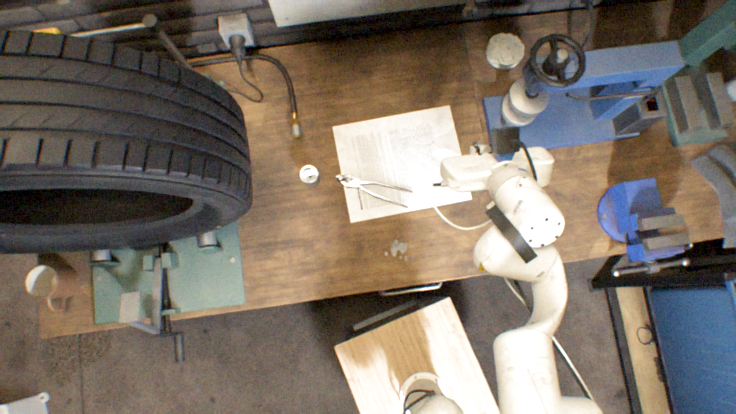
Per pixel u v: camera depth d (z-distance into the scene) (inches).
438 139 48.21
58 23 41.31
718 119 46.03
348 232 46.47
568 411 23.86
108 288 44.91
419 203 46.99
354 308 79.85
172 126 25.33
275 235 46.36
